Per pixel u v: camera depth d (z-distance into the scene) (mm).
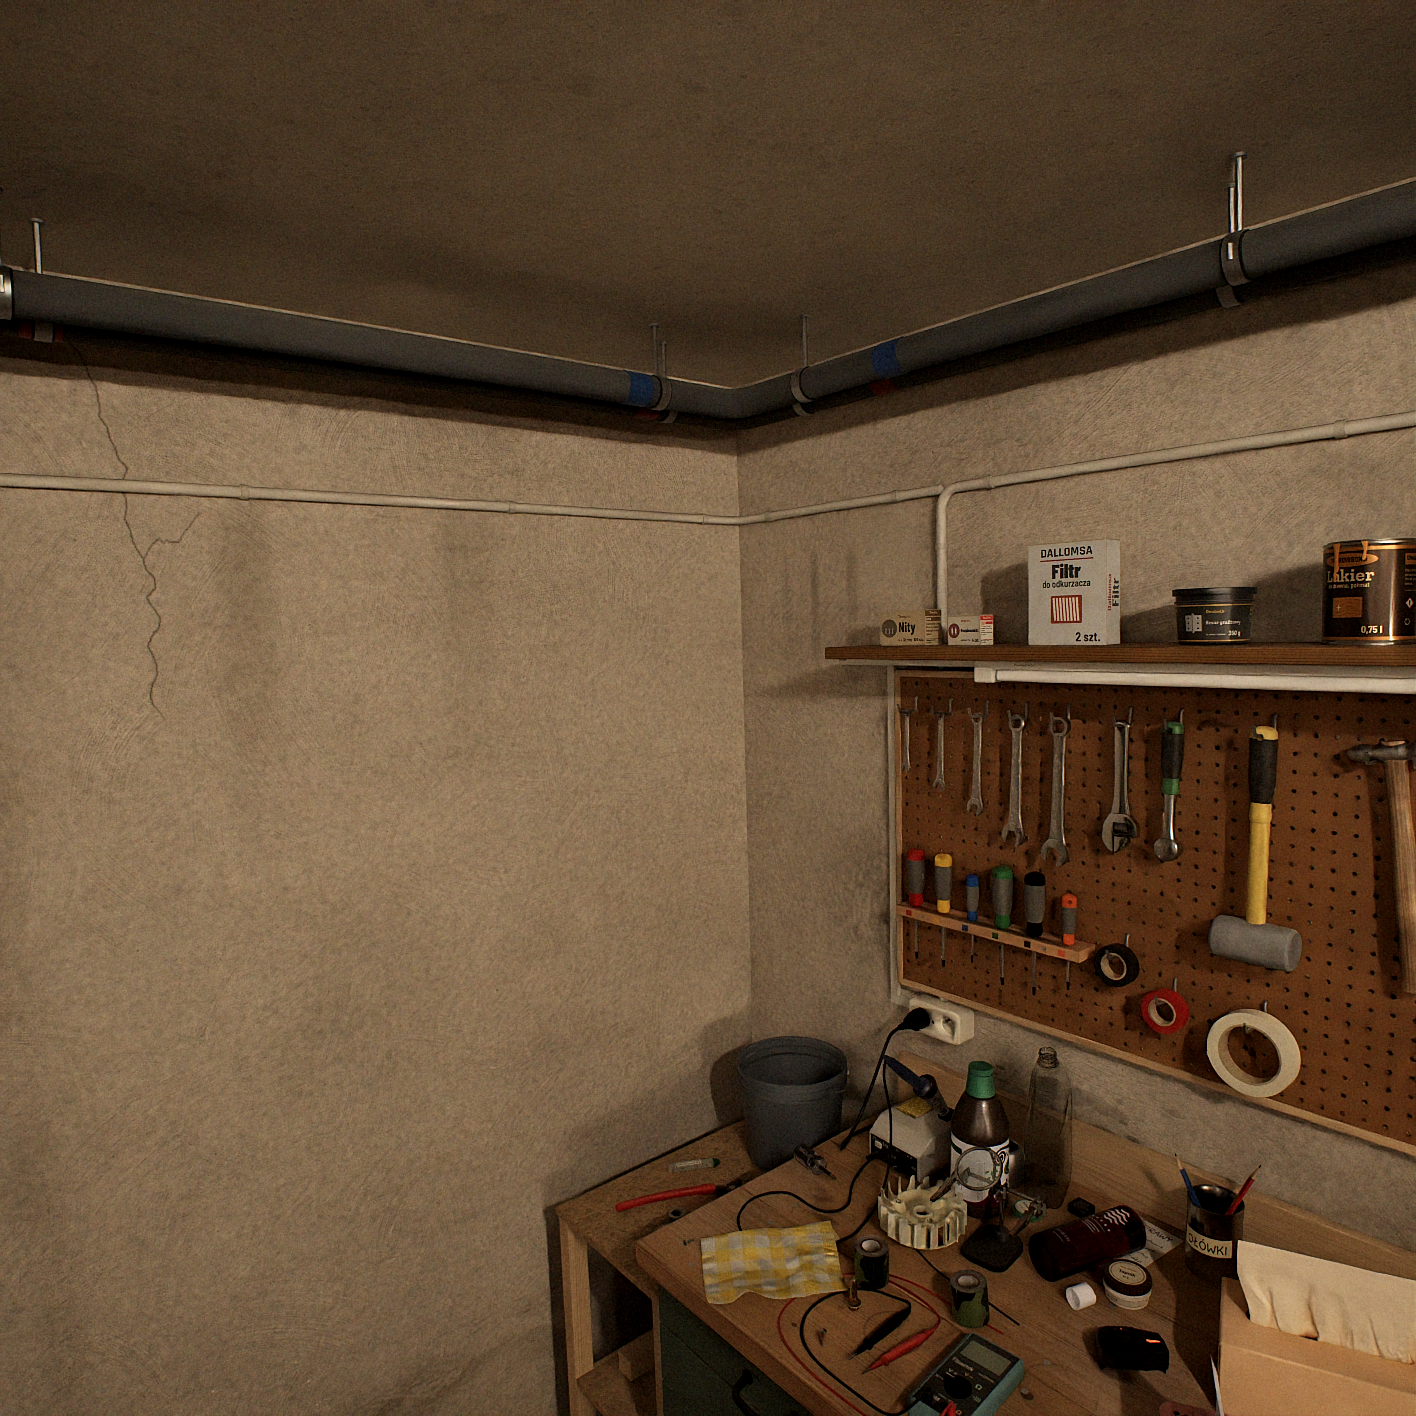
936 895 1651
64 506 1283
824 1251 1369
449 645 1658
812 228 1220
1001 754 1574
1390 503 1139
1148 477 1370
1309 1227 1250
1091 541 1322
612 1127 1936
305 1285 1546
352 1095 1584
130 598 1341
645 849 1955
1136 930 1414
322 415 1499
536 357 1436
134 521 1339
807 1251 1370
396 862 1616
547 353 1743
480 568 1688
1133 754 1397
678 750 1997
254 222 1139
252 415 1432
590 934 1878
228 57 806
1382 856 1155
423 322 1541
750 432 2020
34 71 807
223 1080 1452
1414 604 1037
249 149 965
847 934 1917
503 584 1719
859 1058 1918
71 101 858
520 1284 1812
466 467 1661
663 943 1997
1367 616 1044
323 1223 1561
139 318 1095
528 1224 1818
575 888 1850
